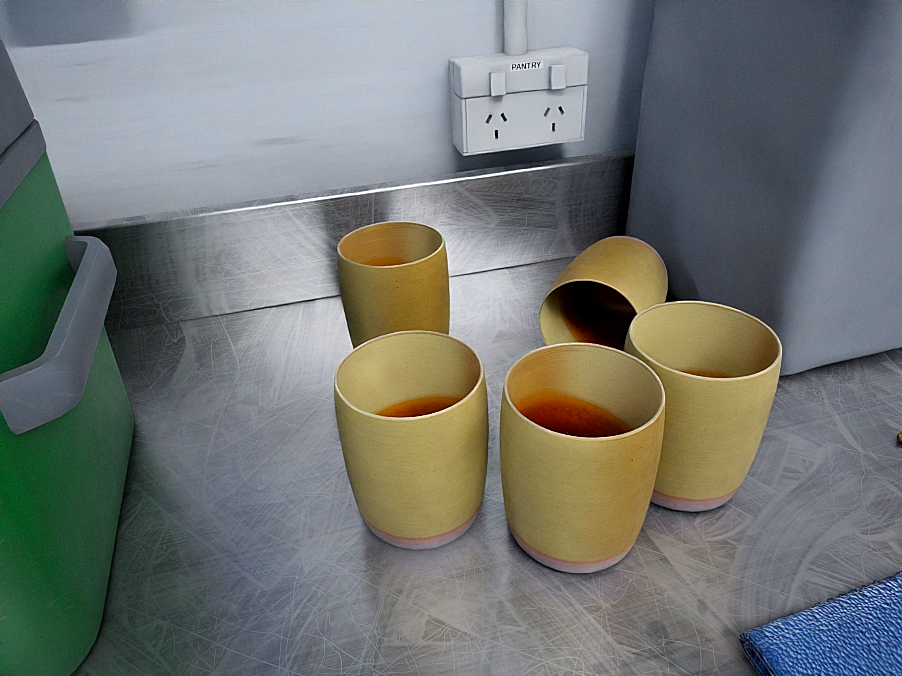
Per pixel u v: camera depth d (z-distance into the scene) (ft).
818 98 1.275
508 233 2.070
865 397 1.506
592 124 2.083
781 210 1.417
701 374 1.342
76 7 1.585
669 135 1.764
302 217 1.873
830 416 1.458
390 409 1.308
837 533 1.192
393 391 1.291
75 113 1.702
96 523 1.156
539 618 1.079
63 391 0.911
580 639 1.044
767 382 1.079
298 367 1.720
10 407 0.867
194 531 1.270
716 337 1.286
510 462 1.069
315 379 1.671
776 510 1.243
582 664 1.010
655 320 1.279
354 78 1.830
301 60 1.772
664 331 1.303
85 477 1.140
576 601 1.101
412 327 1.539
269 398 1.614
